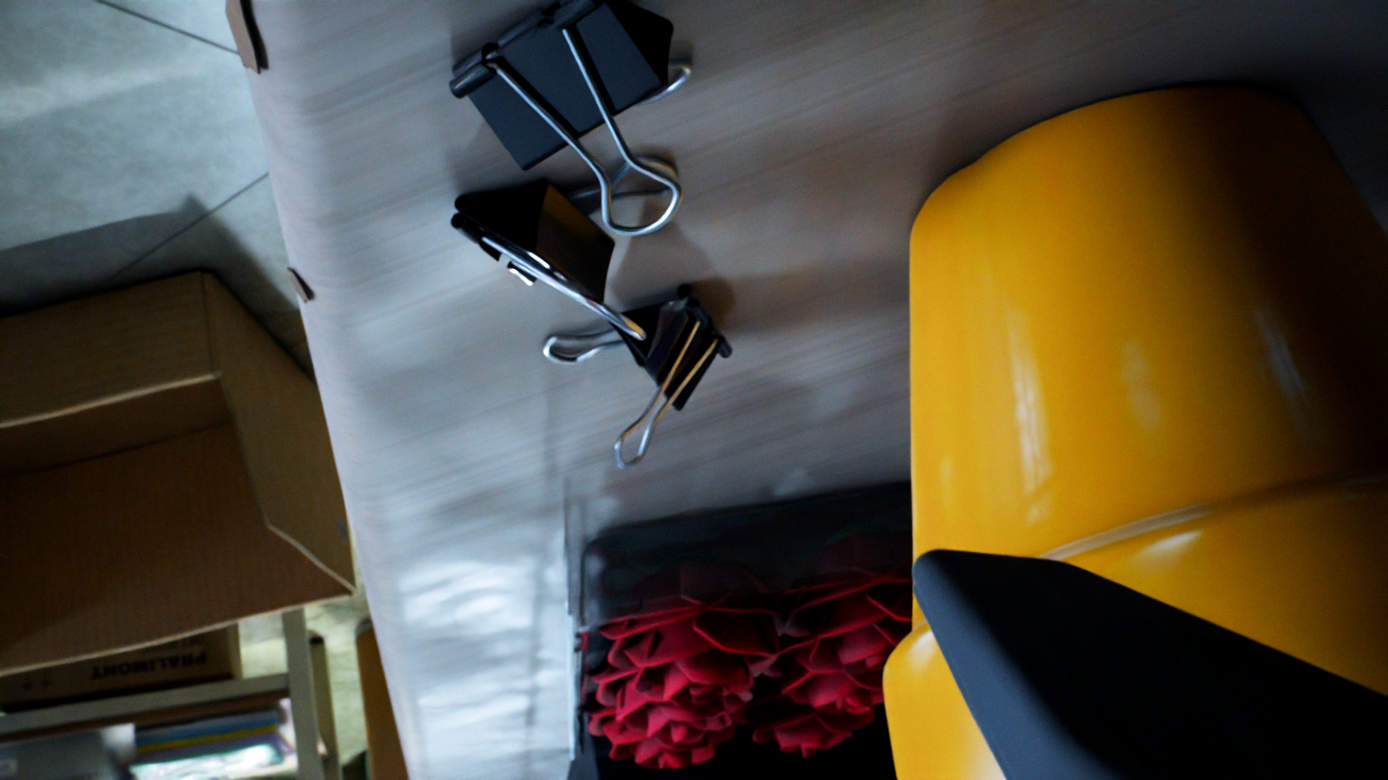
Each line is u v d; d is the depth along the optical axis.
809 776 0.770
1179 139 0.358
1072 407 0.339
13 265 2.239
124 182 2.107
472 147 0.341
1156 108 0.362
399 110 0.324
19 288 2.296
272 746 3.409
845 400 0.502
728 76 0.334
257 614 2.690
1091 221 0.353
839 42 0.330
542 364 0.441
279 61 0.307
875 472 0.566
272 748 3.408
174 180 2.123
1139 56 0.354
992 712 0.116
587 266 0.368
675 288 0.415
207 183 2.143
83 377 2.297
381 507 0.516
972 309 0.365
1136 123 0.361
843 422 0.518
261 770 3.871
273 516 2.370
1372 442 0.323
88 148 2.028
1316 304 0.338
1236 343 0.333
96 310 2.323
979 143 0.376
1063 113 0.370
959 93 0.355
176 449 2.790
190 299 2.310
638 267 0.401
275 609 2.689
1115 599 0.129
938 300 0.377
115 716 3.320
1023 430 0.345
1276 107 0.371
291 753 3.529
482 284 0.395
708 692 0.589
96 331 2.313
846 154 0.370
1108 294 0.345
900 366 0.486
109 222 2.185
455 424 0.467
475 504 0.527
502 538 0.560
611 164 0.356
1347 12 0.353
